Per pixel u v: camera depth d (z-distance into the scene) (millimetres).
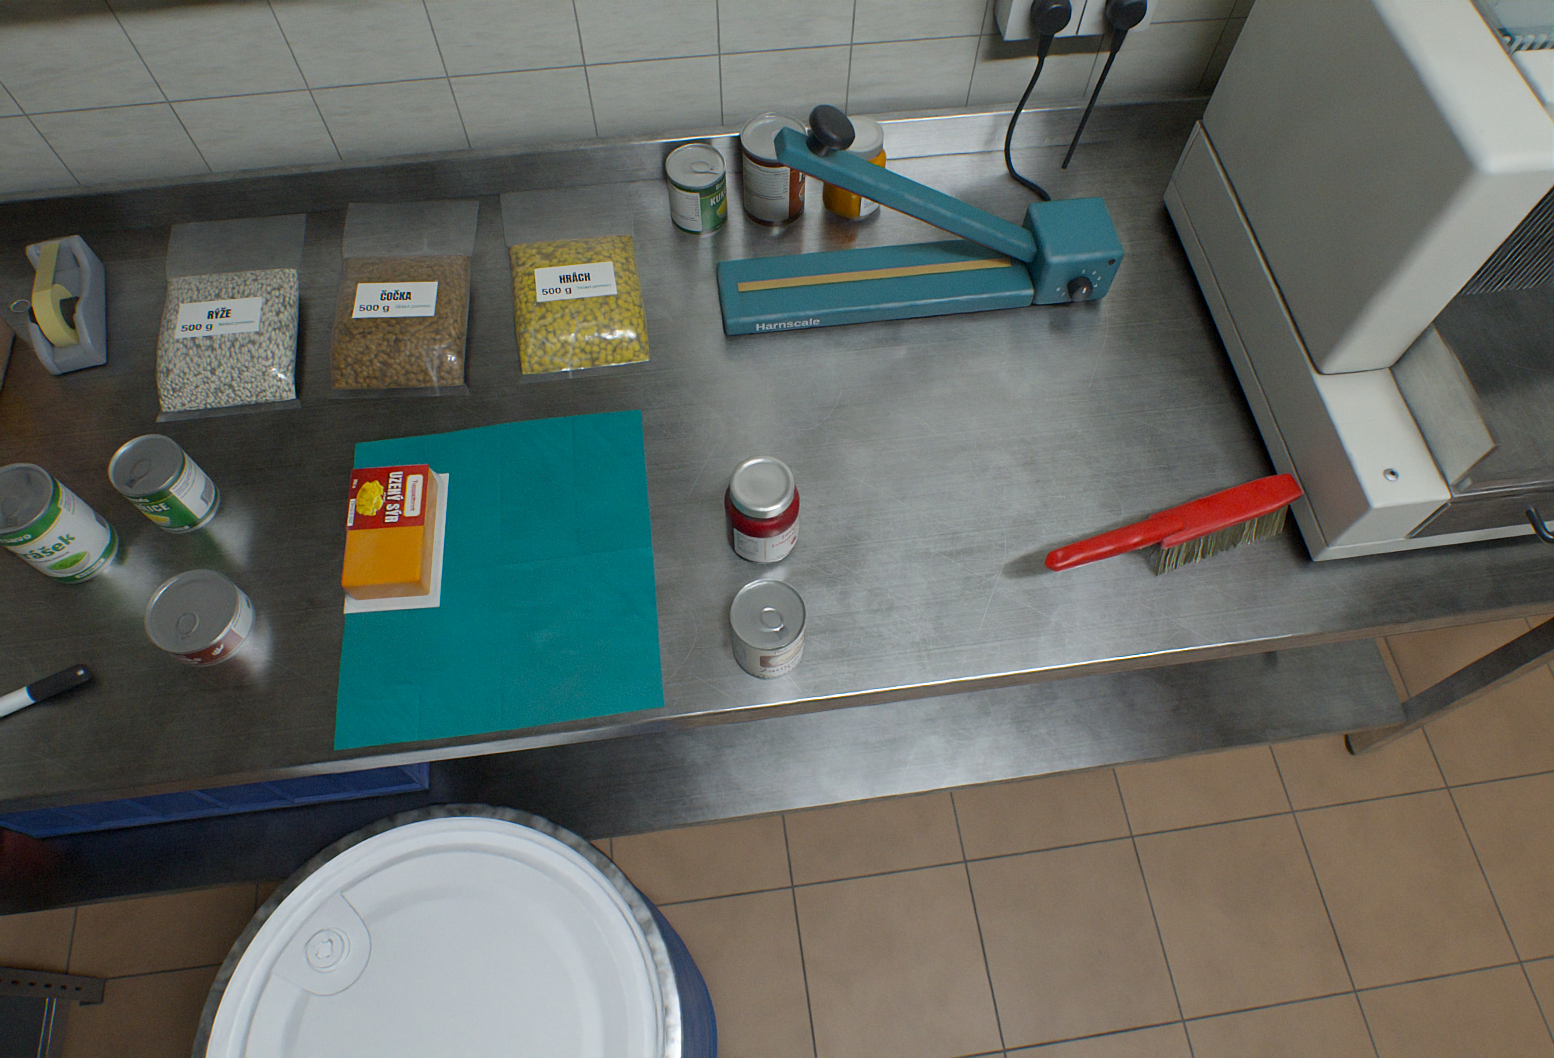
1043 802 1816
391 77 1111
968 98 1248
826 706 981
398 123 1165
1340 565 1035
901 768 1634
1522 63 794
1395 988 1683
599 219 1228
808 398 1116
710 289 1182
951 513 1054
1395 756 1864
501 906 1016
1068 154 1262
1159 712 1684
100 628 979
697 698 960
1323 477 987
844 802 1614
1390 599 1019
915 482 1070
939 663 980
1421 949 1712
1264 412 1077
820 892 1740
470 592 1003
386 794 1587
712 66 1158
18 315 1149
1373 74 848
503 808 1054
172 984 1651
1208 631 1000
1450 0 827
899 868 1760
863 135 1155
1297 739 1687
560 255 1143
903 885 1747
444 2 1044
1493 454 946
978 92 1242
